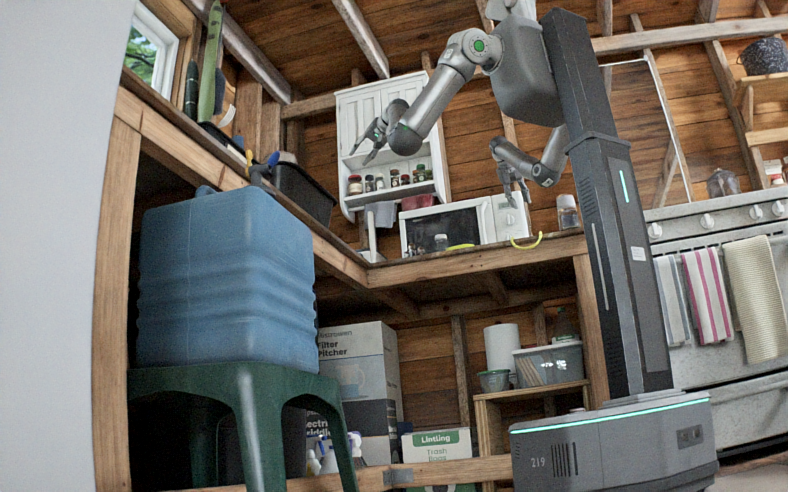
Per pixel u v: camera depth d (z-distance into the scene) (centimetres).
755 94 250.6
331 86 345.3
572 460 114.9
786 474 115.5
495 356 228.0
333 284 219.7
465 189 306.4
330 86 345.1
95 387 78.9
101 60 71.8
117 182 92.4
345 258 197.7
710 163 273.9
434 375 283.0
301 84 339.7
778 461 143.2
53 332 57.3
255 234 104.9
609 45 286.4
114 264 88.9
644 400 119.6
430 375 283.5
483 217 238.3
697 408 118.2
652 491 107.2
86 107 68.0
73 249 63.5
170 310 104.5
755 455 172.8
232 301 101.8
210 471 124.5
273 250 109.5
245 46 285.8
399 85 299.0
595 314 191.1
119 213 92.0
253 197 107.1
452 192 307.8
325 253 181.3
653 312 130.8
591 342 188.8
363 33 280.9
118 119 94.2
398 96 298.0
